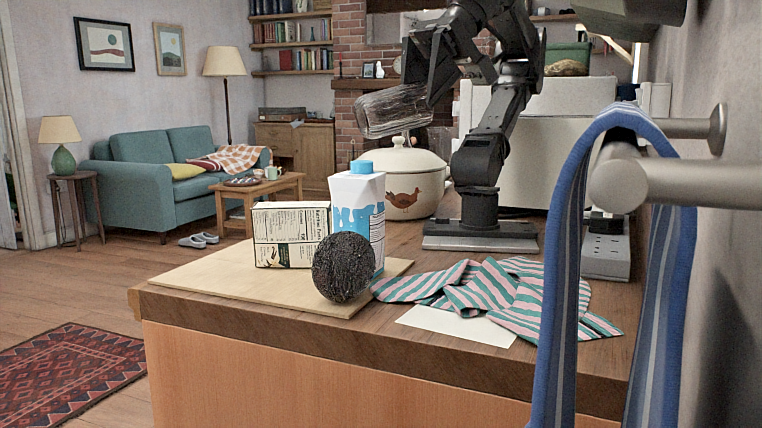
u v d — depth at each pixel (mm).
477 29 794
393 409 566
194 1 5263
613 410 472
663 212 257
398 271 729
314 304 620
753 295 239
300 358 602
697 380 354
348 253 590
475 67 813
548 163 1017
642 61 2022
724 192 147
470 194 902
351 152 5415
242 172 4847
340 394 590
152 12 4810
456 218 1042
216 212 4578
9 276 3451
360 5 5240
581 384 479
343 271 586
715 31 404
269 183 4276
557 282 219
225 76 5395
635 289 669
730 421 260
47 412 1975
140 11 4691
